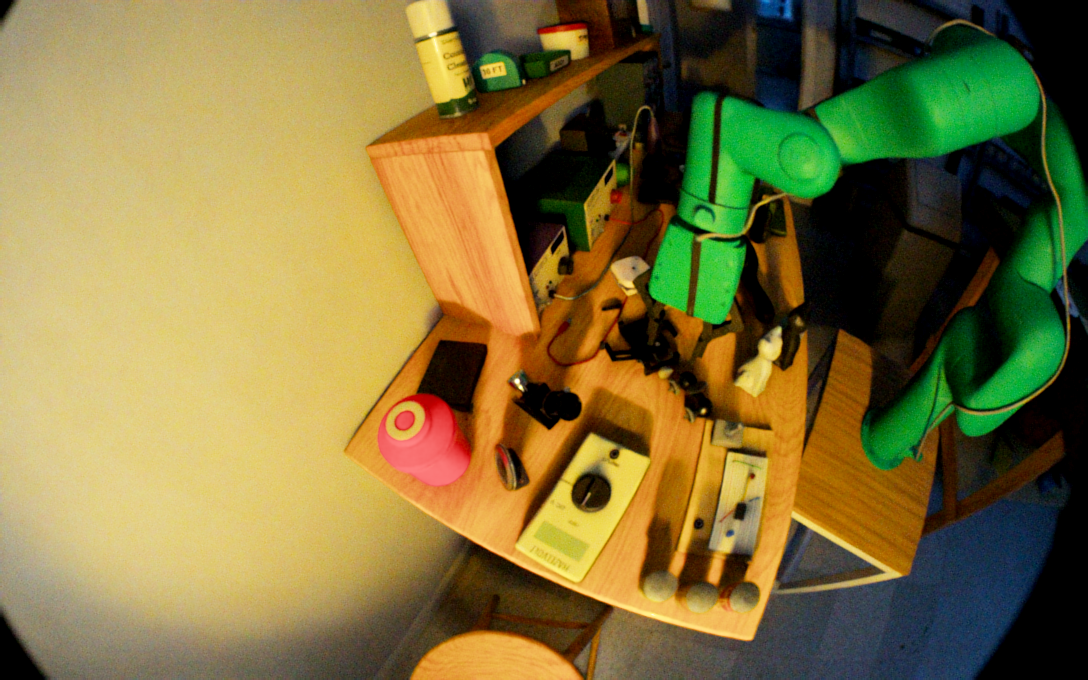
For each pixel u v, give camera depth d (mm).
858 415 421
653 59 947
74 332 155
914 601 350
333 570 520
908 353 970
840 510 338
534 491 406
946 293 1027
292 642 419
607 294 596
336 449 506
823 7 869
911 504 270
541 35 561
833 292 1337
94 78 105
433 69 350
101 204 162
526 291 493
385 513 636
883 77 135
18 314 90
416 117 456
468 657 411
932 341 741
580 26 524
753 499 304
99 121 131
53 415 128
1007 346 97
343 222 440
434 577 868
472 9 499
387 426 381
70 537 114
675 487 365
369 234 484
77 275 153
